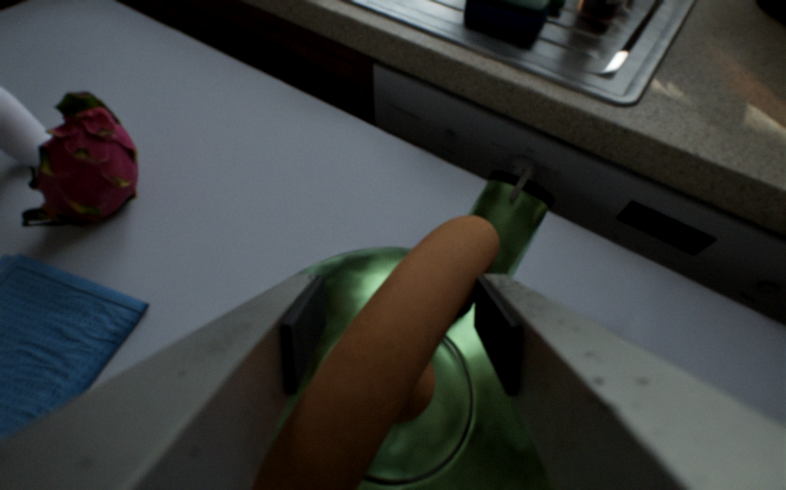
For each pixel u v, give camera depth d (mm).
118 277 330
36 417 257
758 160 330
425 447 146
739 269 391
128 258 341
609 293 330
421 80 479
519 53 414
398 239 358
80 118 305
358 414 71
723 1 497
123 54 522
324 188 392
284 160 414
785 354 303
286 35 602
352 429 70
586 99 374
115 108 458
